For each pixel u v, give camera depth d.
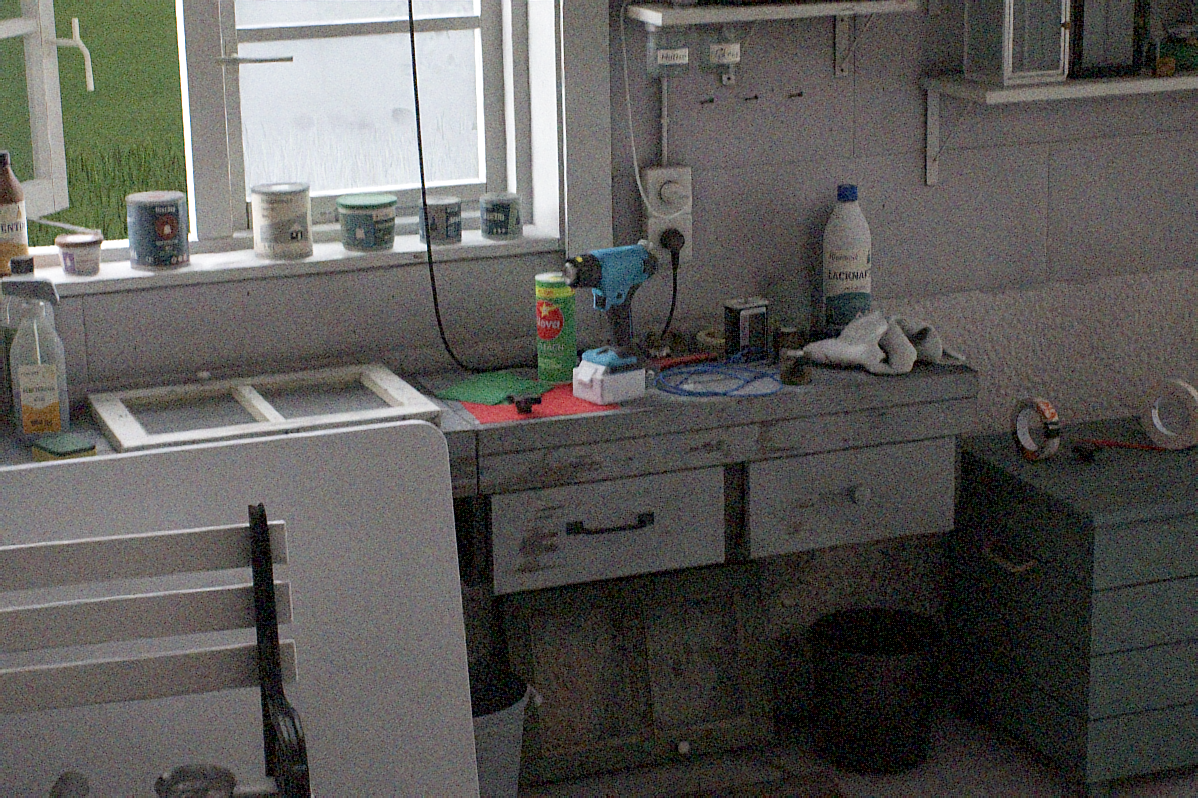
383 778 3.695
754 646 4.419
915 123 4.355
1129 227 4.566
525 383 3.997
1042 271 4.521
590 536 3.887
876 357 4.027
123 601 3.329
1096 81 4.211
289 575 3.630
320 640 3.651
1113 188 4.533
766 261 4.316
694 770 4.338
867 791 4.233
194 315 3.973
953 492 4.108
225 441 3.653
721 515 3.962
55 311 3.892
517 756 4.019
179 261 3.969
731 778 4.301
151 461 3.552
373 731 3.686
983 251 4.467
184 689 3.353
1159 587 4.075
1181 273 4.635
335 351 4.073
